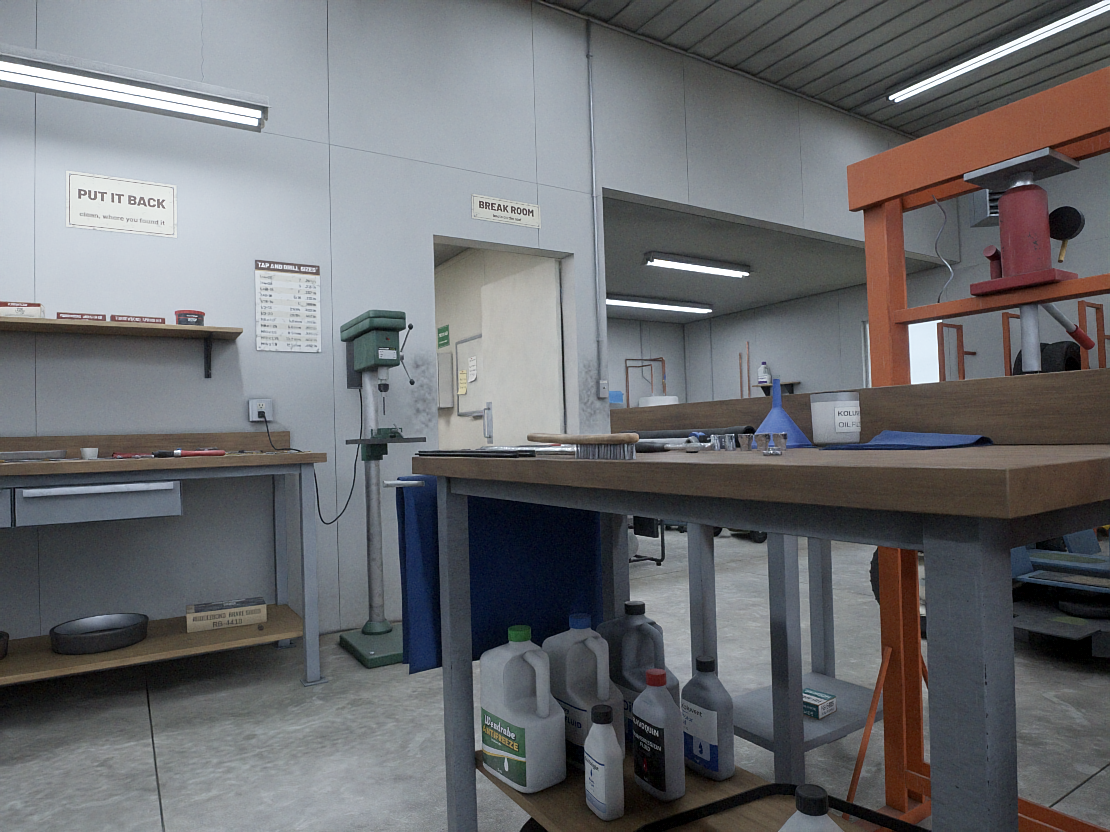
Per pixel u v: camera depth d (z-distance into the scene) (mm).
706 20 4454
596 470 930
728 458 842
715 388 9445
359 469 3497
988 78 5242
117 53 2990
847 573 4422
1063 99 1259
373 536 3216
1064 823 1357
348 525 3458
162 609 3012
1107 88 1200
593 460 937
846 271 6928
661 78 4676
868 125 5927
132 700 2547
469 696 1469
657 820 1177
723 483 735
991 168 1371
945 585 576
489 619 1603
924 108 5766
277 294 3313
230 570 3164
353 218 3526
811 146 5500
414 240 3697
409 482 1514
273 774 1947
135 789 1871
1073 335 1636
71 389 2864
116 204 2970
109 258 2953
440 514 1485
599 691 1423
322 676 2734
